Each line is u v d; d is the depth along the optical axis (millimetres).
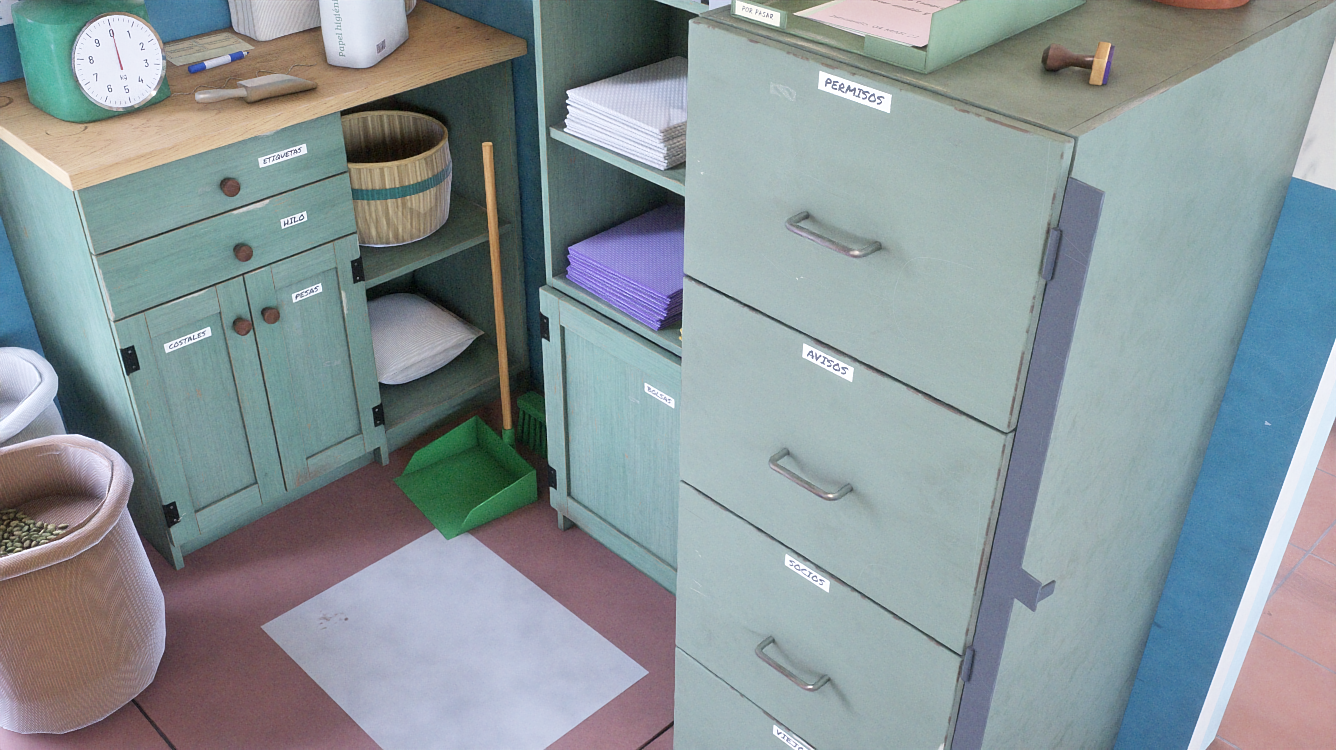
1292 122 1494
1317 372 1658
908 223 1247
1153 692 2068
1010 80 1208
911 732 1558
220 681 2292
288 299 2445
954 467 1331
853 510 1473
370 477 2789
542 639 2387
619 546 2470
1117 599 1802
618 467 2375
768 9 1318
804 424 1476
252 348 2422
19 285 2522
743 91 1338
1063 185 1120
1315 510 2733
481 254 2960
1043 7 1342
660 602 2474
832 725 1671
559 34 2082
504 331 2606
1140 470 1627
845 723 1649
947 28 1213
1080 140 1103
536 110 2650
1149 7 1401
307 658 2340
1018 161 1129
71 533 1997
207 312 2319
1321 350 1642
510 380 3051
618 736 2198
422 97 2878
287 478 2614
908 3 1386
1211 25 1352
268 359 2459
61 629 2041
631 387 2242
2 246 2467
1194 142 1297
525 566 2556
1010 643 1535
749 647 1740
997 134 1134
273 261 2376
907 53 1222
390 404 2869
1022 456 1255
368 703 2252
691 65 1378
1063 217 1117
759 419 1532
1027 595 1314
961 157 1172
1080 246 1112
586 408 2375
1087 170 1138
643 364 2176
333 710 2239
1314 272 1609
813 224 1340
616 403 2296
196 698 2258
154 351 2283
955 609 1415
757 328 1469
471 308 3090
